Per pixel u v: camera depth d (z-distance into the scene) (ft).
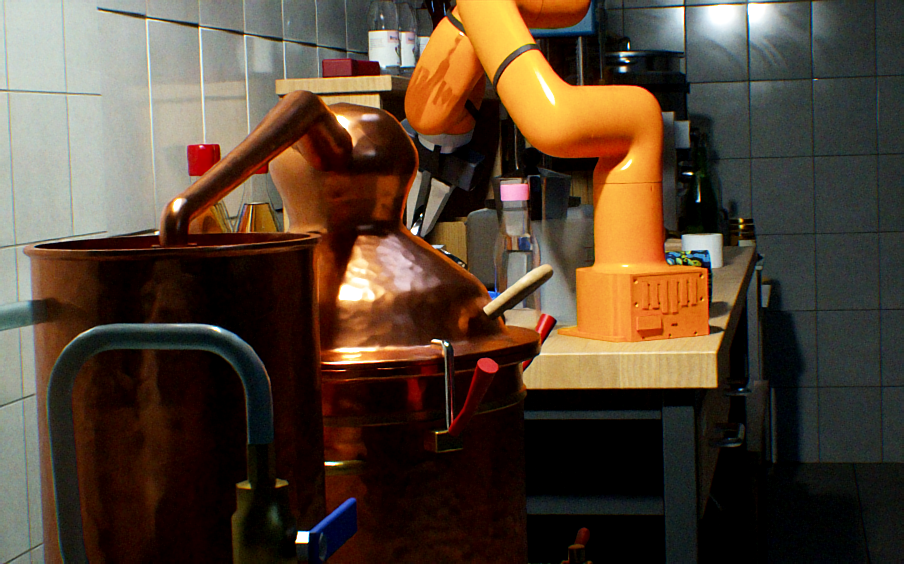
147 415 3.477
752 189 20.504
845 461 20.536
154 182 7.420
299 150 4.975
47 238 6.322
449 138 8.043
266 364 3.546
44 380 3.603
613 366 6.581
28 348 6.150
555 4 7.281
